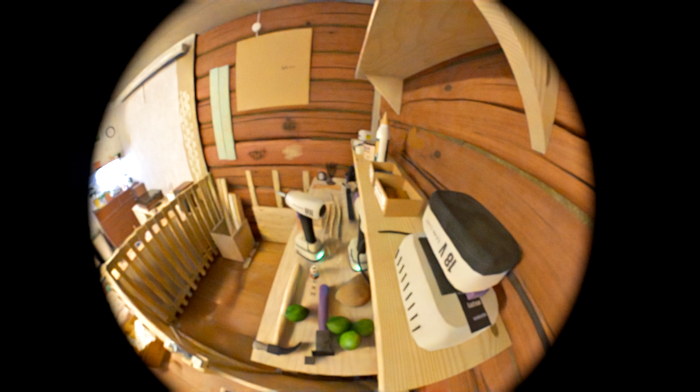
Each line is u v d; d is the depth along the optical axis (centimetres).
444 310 10.5
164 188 135.2
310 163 127.3
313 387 34.5
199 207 114.9
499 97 13.6
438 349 10.1
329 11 62.4
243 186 140.2
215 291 107.0
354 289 42.0
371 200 36.4
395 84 53.2
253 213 155.1
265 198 145.0
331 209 88.6
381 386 8.7
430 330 10.0
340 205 92.5
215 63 76.0
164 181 129.6
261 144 117.7
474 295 9.6
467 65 18.4
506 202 15.1
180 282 82.2
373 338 34.6
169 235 82.5
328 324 35.1
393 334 12.9
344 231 73.8
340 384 49.6
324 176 117.6
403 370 9.4
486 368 9.4
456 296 11.4
